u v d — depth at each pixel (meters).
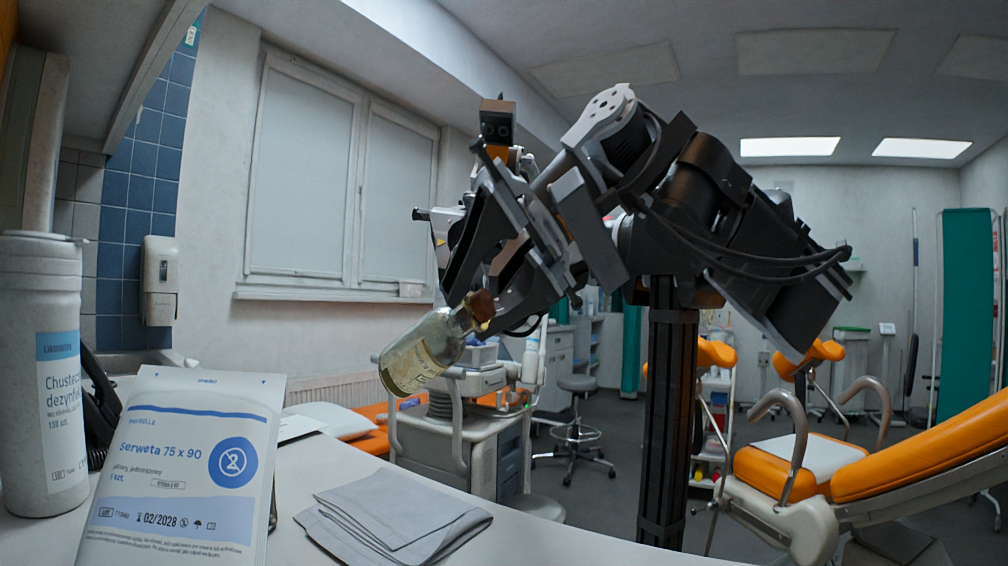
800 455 0.990
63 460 0.263
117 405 0.435
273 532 0.365
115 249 1.019
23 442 0.223
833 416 4.308
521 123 3.446
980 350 1.702
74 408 0.289
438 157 3.503
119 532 0.206
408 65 2.483
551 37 2.824
